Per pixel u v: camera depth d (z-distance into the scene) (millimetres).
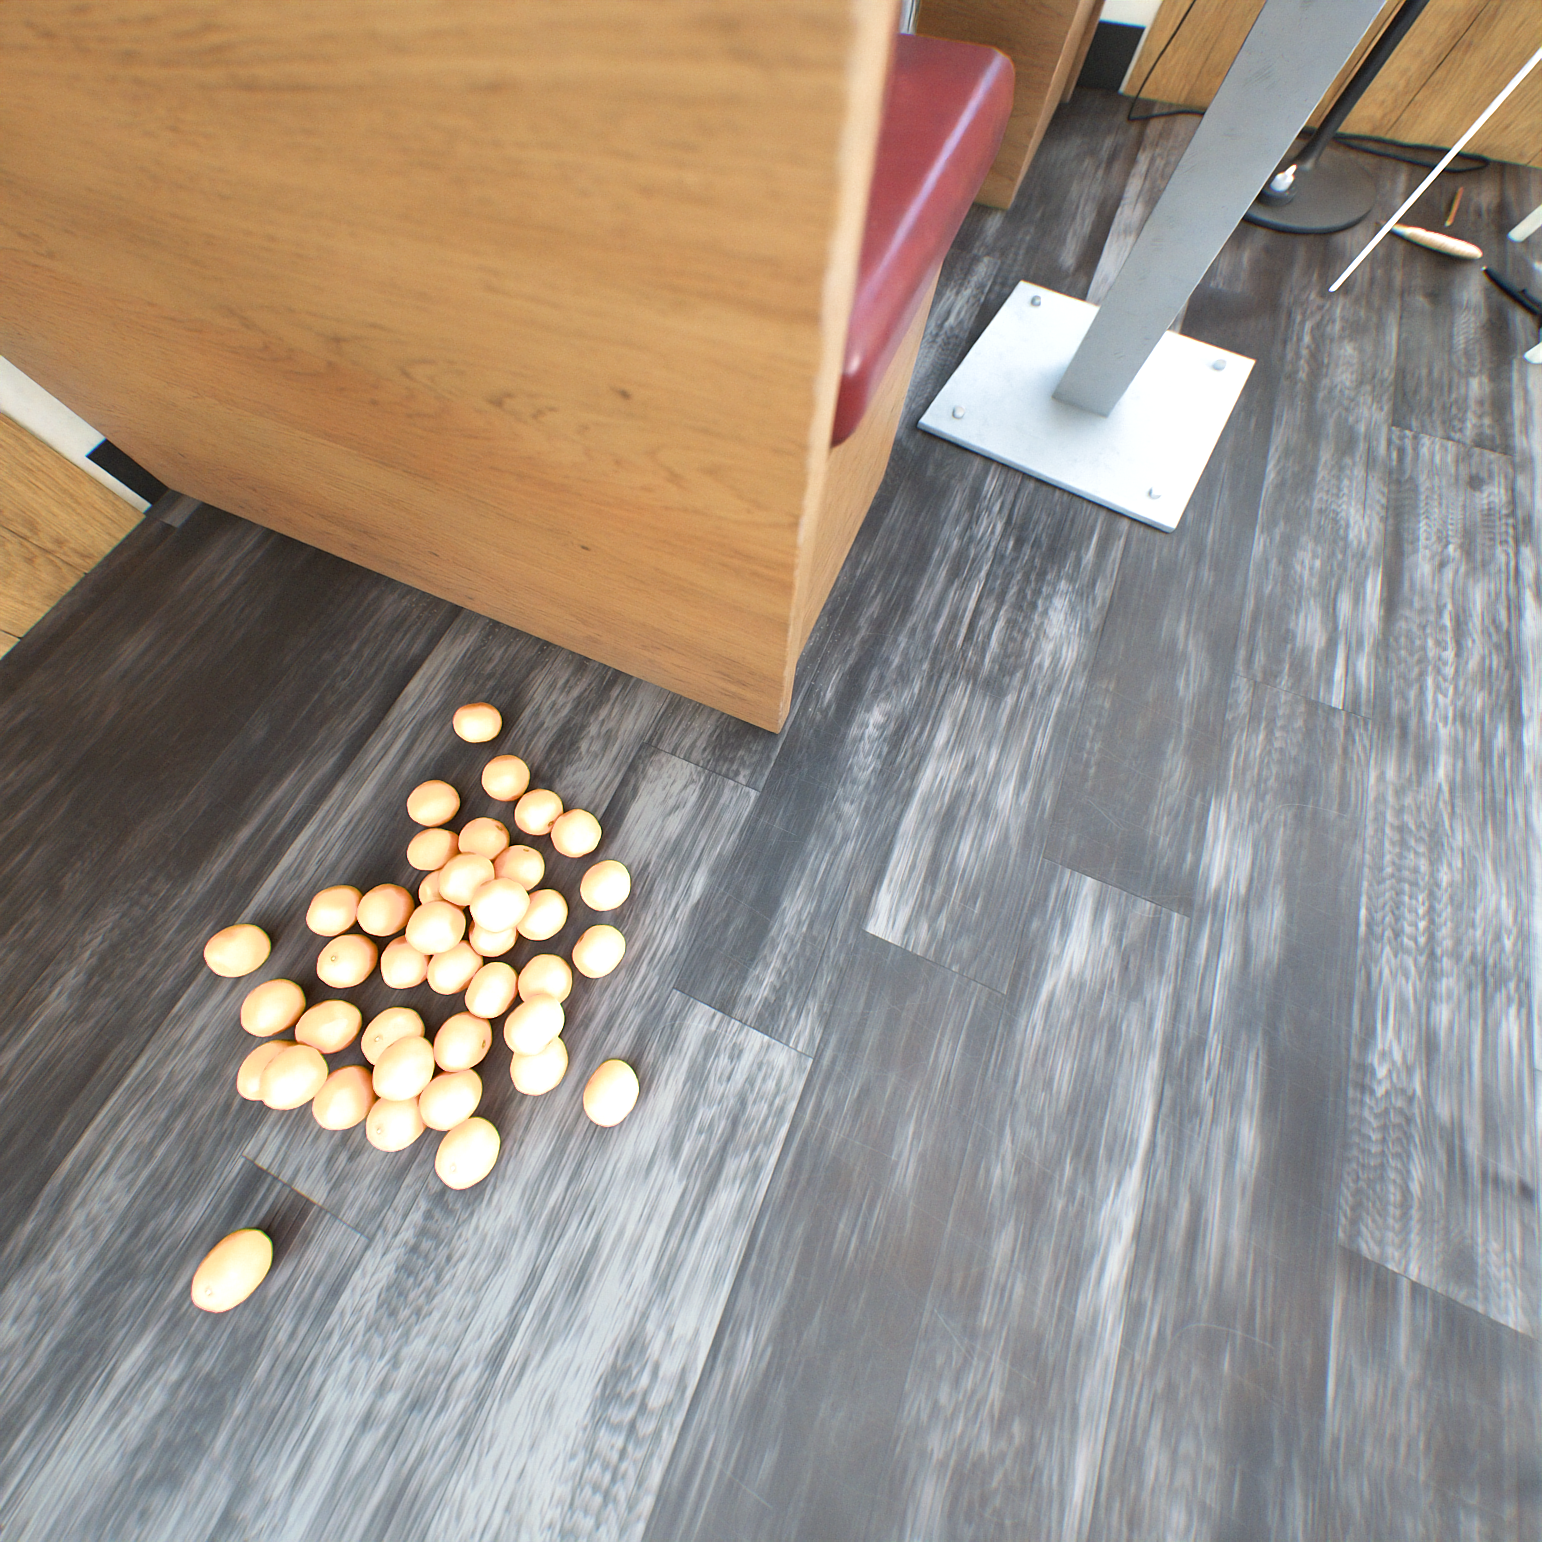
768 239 241
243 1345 554
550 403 385
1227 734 751
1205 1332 538
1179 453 911
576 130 235
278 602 870
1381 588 825
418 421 471
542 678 810
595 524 495
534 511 520
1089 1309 546
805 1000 650
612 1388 535
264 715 801
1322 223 1107
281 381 506
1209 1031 628
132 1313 565
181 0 256
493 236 293
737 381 308
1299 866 688
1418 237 1090
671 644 653
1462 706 756
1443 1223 562
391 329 387
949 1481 507
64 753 788
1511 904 666
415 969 628
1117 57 1281
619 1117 574
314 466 635
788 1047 634
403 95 251
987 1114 606
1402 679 773
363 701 805
